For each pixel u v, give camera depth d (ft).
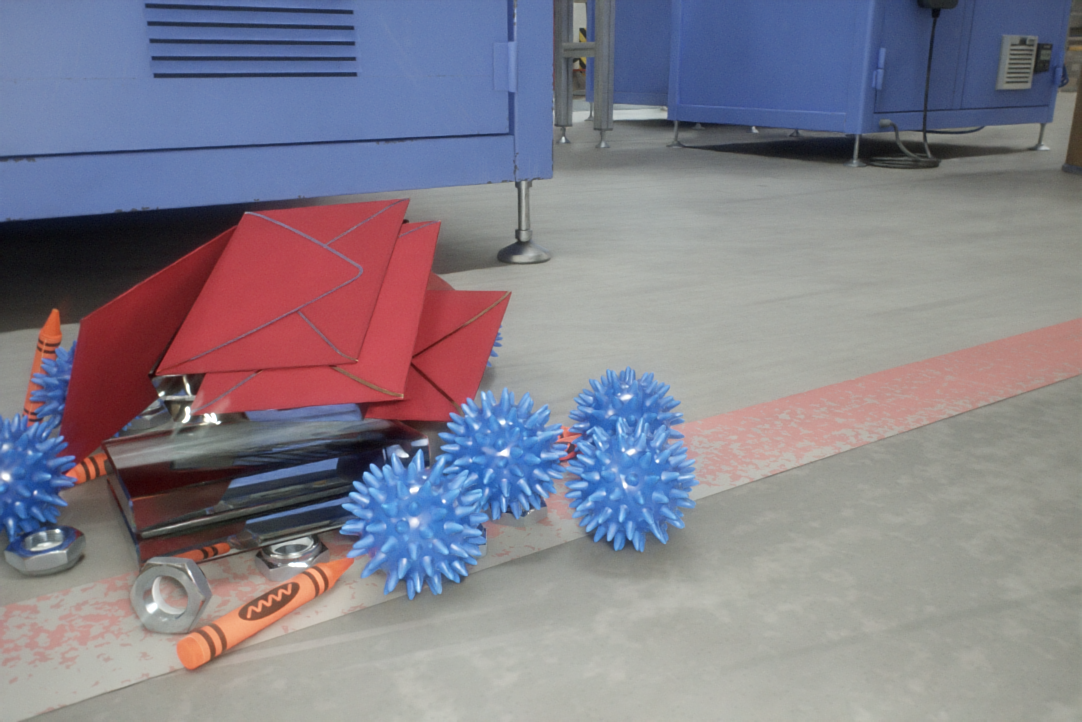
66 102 2.985
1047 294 3.572
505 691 1.312
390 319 1.846
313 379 1.746
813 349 2.883
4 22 2.841
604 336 3.021
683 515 1.718
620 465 1.609
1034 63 8.949
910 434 2.222
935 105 8.312
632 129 12.556
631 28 13.310
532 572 1.619
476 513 1.569
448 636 1.438
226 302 1.960
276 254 2.073
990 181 7.005
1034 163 8.272
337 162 3.527
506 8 3.750
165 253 4.342
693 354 2.834
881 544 1.713
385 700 1.293
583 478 1.614
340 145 3.518
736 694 1.306
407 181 3.704
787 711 1.272
